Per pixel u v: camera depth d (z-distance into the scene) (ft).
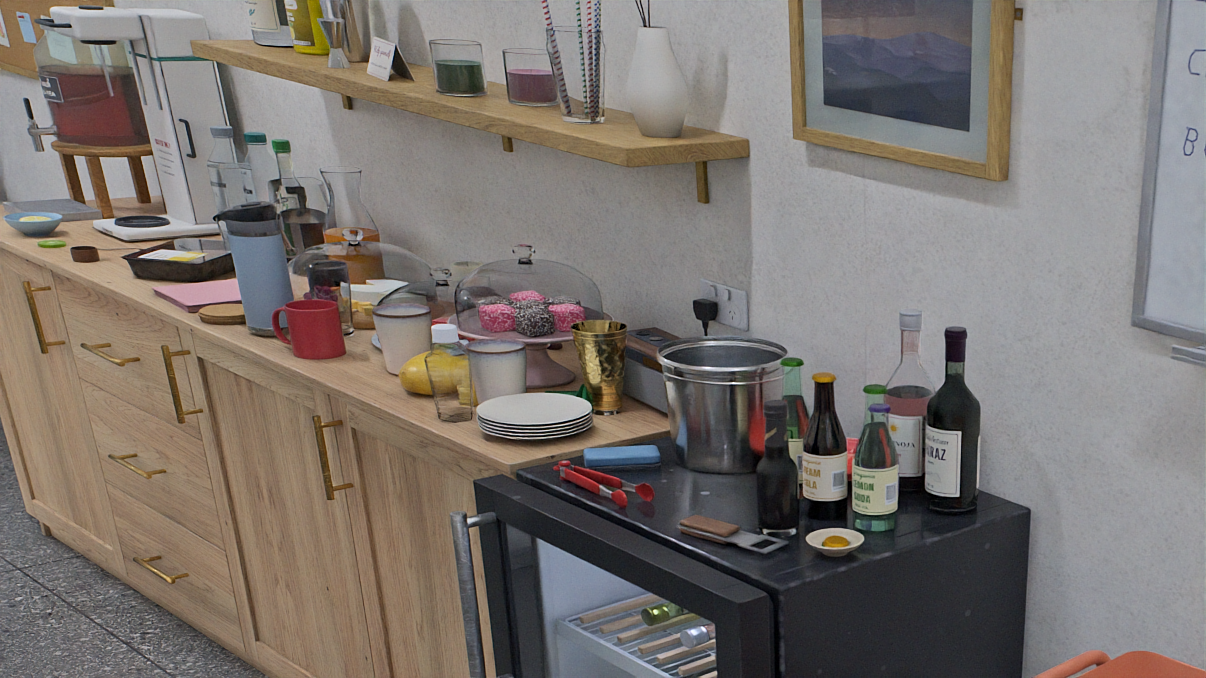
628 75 8.999
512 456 8.201
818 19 7.793
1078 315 7.321
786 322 8.755
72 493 12.806
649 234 9.339
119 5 12.934
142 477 11.638
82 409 11.973
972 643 7.887
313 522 10.052
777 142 8.344
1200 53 6.413
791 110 8.197
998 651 8.056
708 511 7.620
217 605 11.490
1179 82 6.518
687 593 6.938
